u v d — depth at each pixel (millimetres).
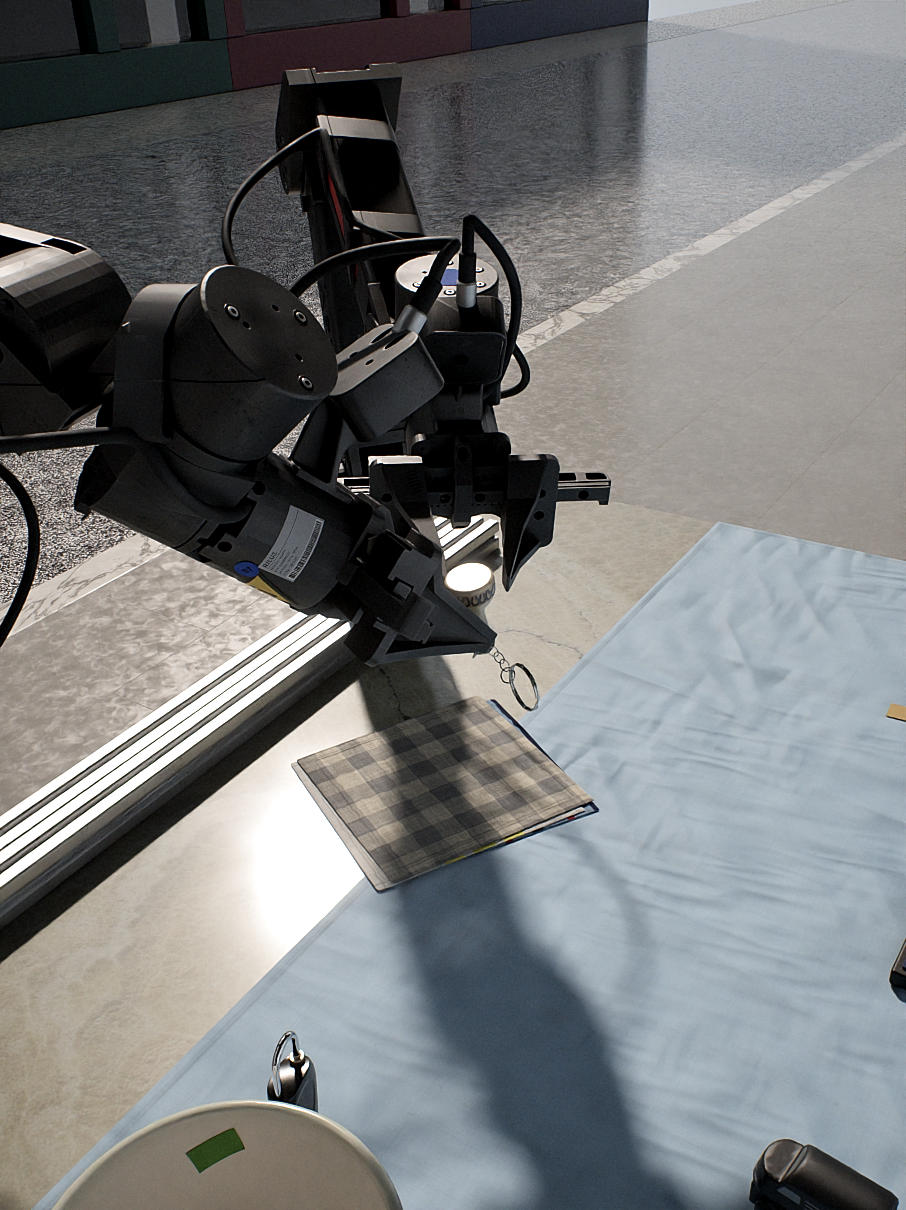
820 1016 659
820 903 735
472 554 1150
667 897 745
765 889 748
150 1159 536
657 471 3448
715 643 1009
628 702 936
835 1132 596
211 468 448
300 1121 537
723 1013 664
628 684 959
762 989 677
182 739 874
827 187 7085
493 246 618
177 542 484
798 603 1063
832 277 5270
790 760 863
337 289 941
